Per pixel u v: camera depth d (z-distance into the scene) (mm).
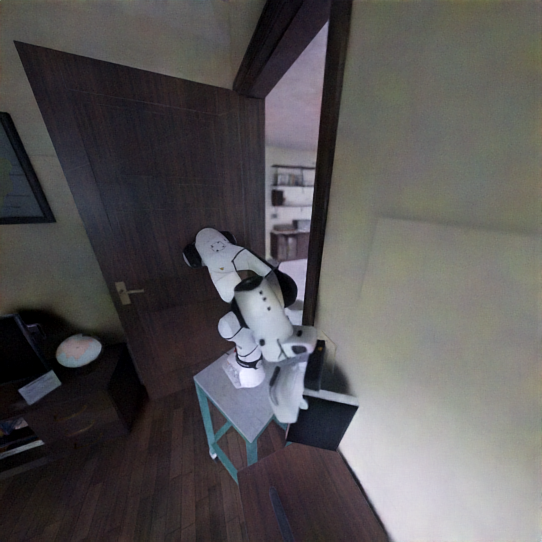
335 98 411
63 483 1083
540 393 217
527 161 203
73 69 774
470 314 265
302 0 538
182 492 1056
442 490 335
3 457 1122
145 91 881
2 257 1035
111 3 868
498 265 233
